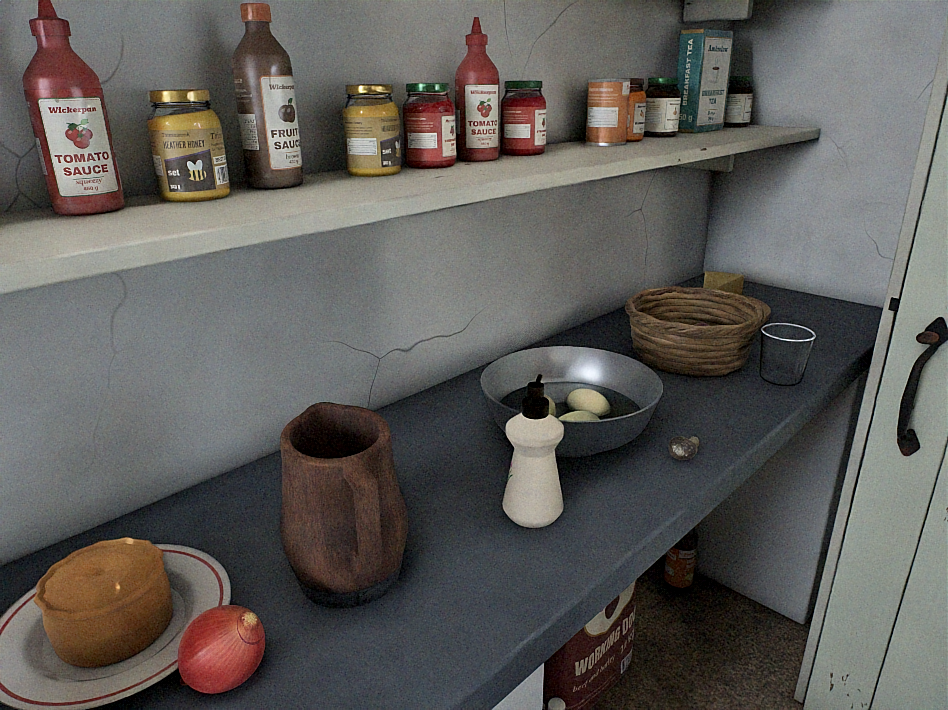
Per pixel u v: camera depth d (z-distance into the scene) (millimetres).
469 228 1161
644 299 1344
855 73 1468
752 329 1173
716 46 1401
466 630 667
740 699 1601
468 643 652
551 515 807
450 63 1044
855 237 1559
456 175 881
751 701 1595
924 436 1104
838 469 1624
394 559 698
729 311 1324
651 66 1432
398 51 970
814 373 1220
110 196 661
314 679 614
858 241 1557
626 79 1172
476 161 1012
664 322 1179
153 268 803
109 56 719
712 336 1160
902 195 1469
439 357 1194
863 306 1561
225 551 781
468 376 1225
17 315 717
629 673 1675
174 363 853
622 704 1593
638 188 1513
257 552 779
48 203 711
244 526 825
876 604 1240
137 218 640
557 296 1394
